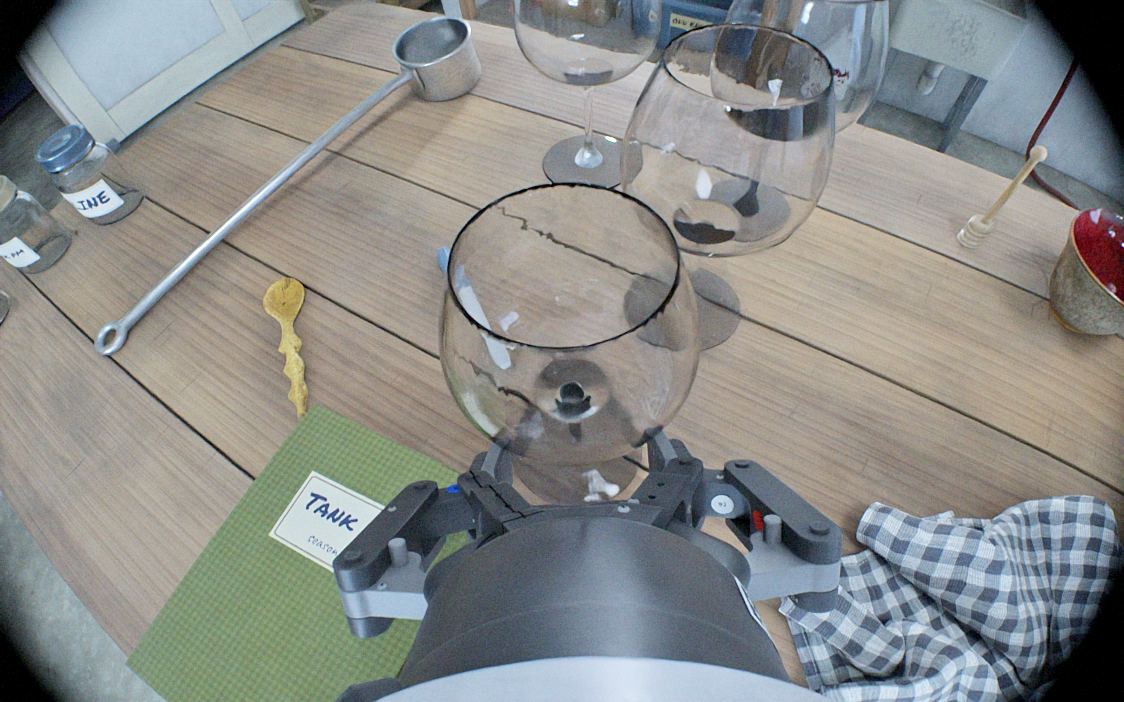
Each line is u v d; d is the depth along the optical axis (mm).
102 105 1940
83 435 388
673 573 91
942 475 326
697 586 90
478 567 101
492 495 166
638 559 93
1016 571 259
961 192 453
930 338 378
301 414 378
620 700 50
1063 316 362
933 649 237
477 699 53
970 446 334
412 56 570
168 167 557
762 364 378
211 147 568
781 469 338
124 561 334
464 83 554
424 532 186
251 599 304
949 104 1695
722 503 181
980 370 362
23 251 458
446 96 560
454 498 188
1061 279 348
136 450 378
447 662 76
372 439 353
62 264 493
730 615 86
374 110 573
